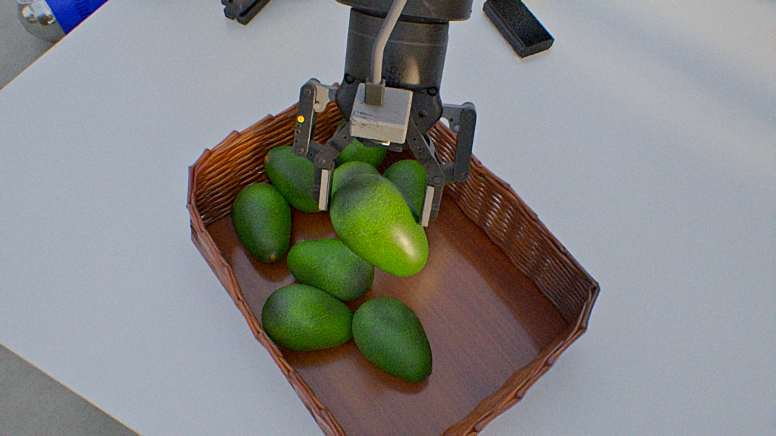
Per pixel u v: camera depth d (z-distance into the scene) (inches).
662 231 28.72
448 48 34.84
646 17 36.62
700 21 36.54
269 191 26.35
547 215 29.04
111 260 27.26
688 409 24.36
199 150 30.60
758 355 25.62
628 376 25.02
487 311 26.21
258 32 35.17
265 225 25.64
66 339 25.29
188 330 25.62
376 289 26.64
